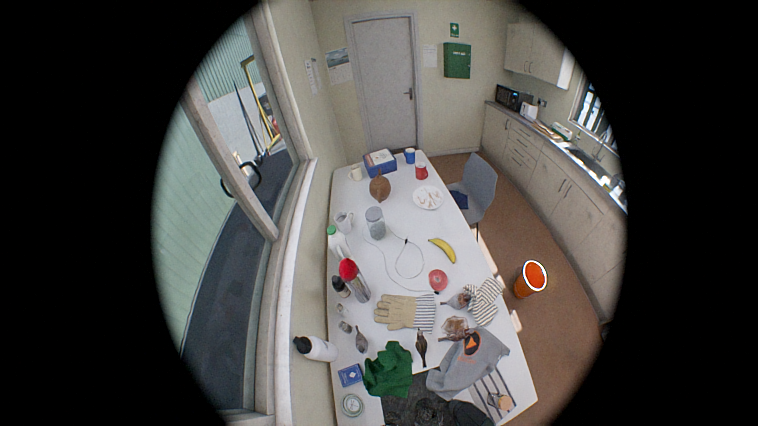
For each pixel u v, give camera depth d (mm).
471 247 797
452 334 543
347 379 496
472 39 1402
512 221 1736
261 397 241
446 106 2130
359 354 571
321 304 716
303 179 843
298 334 461
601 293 756
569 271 1191
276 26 422
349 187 1206
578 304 960
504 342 503
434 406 415
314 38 1101
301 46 772
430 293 695
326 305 770
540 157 1419
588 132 936
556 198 1311
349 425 393
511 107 1726
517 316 1122
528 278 1226
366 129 2206
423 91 1944
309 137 930
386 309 658
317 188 990
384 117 2195
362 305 698
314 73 1102
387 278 764
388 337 605
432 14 1186
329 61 1458
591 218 877
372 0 1021
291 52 625
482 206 1252
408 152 1287
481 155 2661
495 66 1661
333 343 603
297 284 554
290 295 452
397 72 1762
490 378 433
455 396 426
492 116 2061
